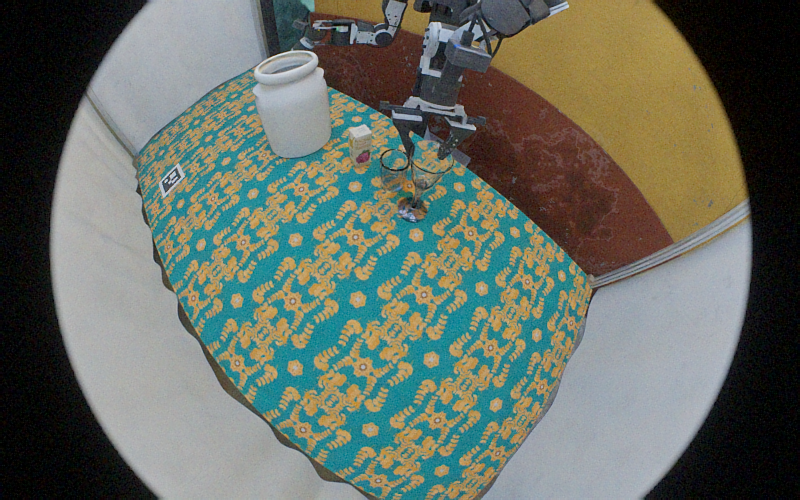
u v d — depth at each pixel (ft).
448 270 1.500
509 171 3.273
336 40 1.685
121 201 0.939
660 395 0.448
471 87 2.595
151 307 0.821
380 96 3.737
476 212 1.710
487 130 2.989
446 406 1.161
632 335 0.934
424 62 0.800
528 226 1.744
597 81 1.446
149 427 0.290
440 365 1.260
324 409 1.065
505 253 1.612
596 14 0.851
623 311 1.126
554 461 0.732
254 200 1.495
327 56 3.536
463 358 1.291
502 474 0.942
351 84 3.878
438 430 1.093
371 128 1.914
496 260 1.579
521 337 1.383
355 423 1.058
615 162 1.908
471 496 0.878
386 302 1.368
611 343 1.080
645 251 2.173
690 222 1.331
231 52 1.807
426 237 1.569
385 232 1.541
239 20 1.502
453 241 1.586
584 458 0.585
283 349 1.165
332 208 1.555
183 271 1.199
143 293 0.774
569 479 0.536
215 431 0.591
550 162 2.645
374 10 2.292
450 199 1.720
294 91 1.172
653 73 0.838
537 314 1.462
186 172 1.501
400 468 0.960
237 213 1.437
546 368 1.309
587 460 0.557
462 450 1.042
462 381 1.233
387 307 1.357
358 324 1.294
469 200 1.744
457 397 1.190
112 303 0.490
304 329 1.233
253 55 2.150
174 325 0.968
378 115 2.001
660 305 0.798
